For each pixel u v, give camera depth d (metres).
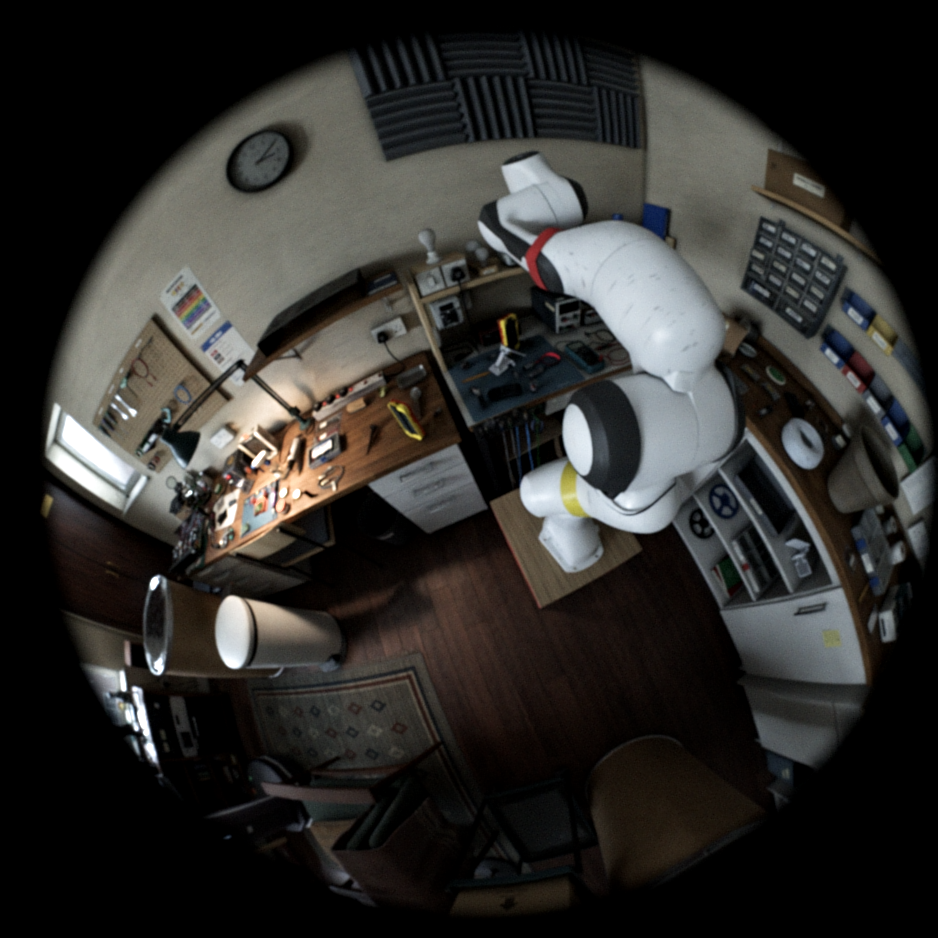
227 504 1.035
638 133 0.441
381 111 0.296
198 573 0.909
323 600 1.450
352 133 0.346
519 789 0.656
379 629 1.320
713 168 0.362
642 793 0.404
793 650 0.450
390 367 1.237
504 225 0.278
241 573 1.092
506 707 1.022
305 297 0.762
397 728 1.005
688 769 0.419
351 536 1.649
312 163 0.385
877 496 0.195
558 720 0.942
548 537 0.830
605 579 1.260
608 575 1.267
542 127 0.466
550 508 0.509
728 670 0.825
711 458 0.210
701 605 1.057
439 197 0.681
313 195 0.491
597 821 0.411
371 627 1.331
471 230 0.839
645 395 0.196
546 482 0.501
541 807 0.586
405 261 0.866
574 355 0.999
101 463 0.612
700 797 0.244
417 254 0.859
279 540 0.905
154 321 0.432
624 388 0.205
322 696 1.118
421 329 1.161
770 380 0.629
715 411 0.187
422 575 1.447
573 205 0.259
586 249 0.193
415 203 0.674
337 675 1.188
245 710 1.028
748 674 0.741
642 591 1.184
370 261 0.808
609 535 0.803
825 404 0.493
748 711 0.641
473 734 0.963
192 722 0.591
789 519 0.605
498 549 1.451
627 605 1.169
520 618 1.248
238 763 0.667
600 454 0.205
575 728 0.902
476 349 1.166
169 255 0.308
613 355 1.011
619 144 0.520
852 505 0.296
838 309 0.277
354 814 0.448
